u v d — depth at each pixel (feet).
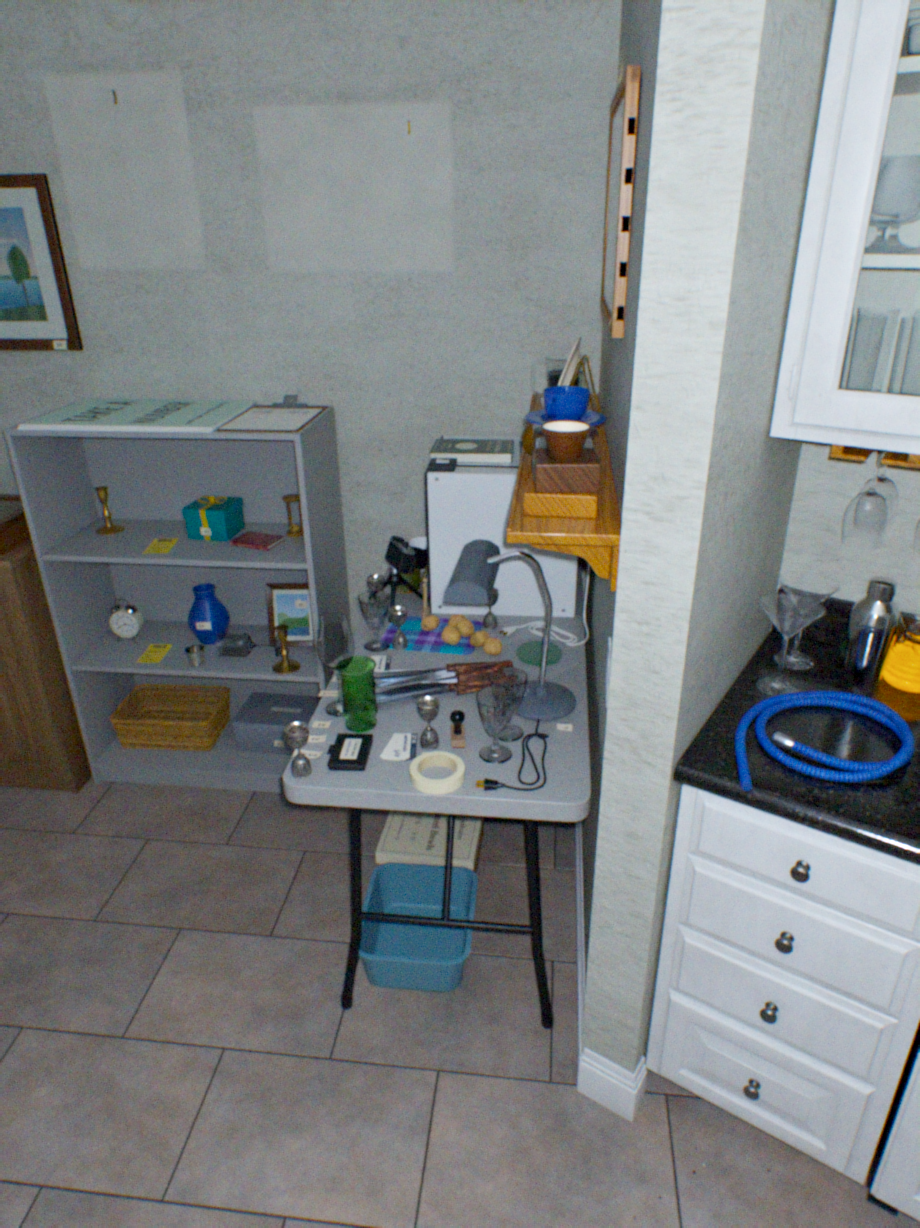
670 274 3.514
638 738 4.518
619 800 4.758
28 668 8.330
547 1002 6.334
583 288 7.527
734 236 3.321
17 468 7.648
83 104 7.358
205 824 8.606
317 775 5.358
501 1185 5.366
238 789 9.115
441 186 7.301
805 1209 5.211
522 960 6.980
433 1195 5.317
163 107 7.292
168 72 7.168
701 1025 5.197
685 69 3.198
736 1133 5.646
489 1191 5.334
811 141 3.888
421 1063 6.146
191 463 8.620
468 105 7.006
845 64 3.687
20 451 7.658
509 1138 5.638
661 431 3.795
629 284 4.676
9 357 8.469
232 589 9.223
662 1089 5.937
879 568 5.357
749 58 3.069
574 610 7.372
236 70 7.099
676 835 4.828
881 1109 4.737
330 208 7.488
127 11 7.005
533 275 7.530
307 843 8.323
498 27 6.741
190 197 7.590
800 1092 4.955
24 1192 5.370
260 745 9.209
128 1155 5.572
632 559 4.127
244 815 8.727
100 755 9.245
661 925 5.208
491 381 7.991
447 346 7.896
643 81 4.290
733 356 3.660
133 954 7.097
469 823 7.904
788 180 3.728
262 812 8.767
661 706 4.356
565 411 4.992
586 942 6.276
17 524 8.102
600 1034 5.626
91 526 8.779
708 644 4.513
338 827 8.534
